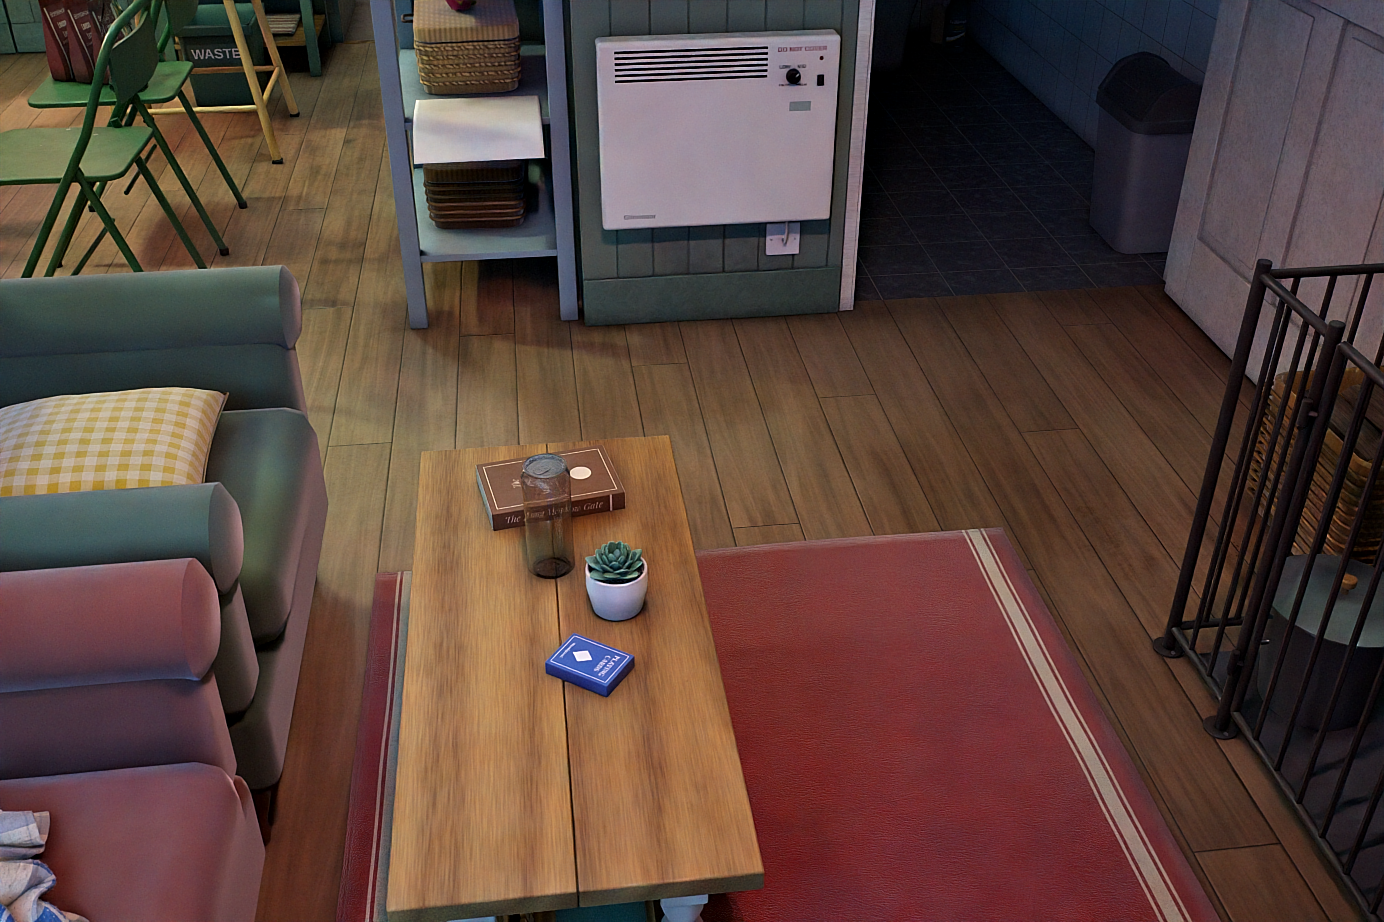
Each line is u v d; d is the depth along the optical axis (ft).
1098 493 9.279
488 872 4.718
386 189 14.009
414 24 10.745
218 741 5.409
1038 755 7.148
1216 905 6.358
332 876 6.493
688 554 6.286
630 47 9.894
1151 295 11.912
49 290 7.167
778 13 10.208
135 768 5.181
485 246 11.172
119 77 9.894
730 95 10.183
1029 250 12.728
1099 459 9.645
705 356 10.942
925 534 8.831
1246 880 6.482
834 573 8.477
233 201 13.725
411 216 10.803
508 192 11.287
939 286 12.060
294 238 12.937
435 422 10.062
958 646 7.890
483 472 6.692
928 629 8.019
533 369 10.754
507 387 10.508
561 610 5.938
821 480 9.410
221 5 16.494
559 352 10.996
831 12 10.255
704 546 8.754
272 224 13.224
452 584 6.093
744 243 11.193
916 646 7.889
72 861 4.744
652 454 7.018
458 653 5.695
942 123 15.793
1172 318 11.532
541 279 12.170
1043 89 16.388
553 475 5.822
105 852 4.778
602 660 5.564
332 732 7.316
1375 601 7.080
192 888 4.695
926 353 10.992
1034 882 6.442
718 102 10.200
